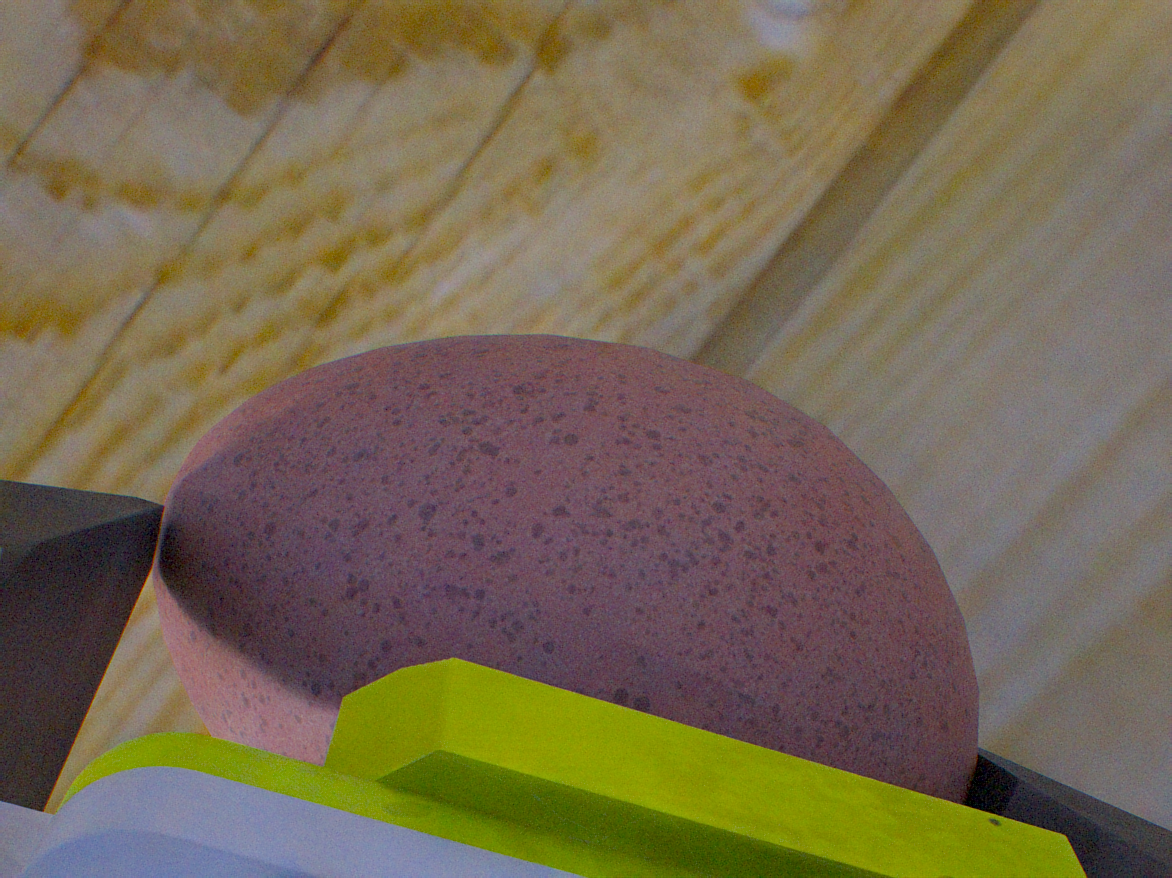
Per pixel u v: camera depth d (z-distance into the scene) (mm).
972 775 160
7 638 107
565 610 139
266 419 156
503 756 69
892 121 196
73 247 195
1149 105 196
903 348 197
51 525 119
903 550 152
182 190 195
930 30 196
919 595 151
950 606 157
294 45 195
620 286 196
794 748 142
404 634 142
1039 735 199
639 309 197
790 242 197
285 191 196
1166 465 198
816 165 196
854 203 196
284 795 65
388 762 69
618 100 196
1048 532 198
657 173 196
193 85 195
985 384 197
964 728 155
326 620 145
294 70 195
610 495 141
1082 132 197
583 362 151
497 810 69
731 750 76
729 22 195
